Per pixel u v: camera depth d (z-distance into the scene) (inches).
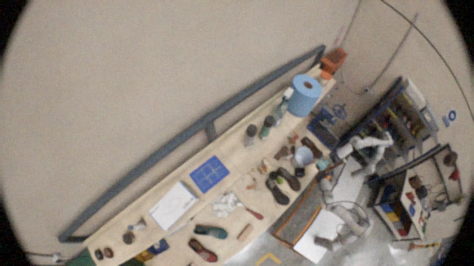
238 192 49.58
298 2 19.21
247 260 62.84
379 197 67.79
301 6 20.53
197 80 19.19
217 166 31.28
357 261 53.74
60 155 8.85
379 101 58.16
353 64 62.11
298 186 48.86
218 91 24.14
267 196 48.99
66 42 4.80
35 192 5.57
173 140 23.34
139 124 16.80
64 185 10.48
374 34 41.70
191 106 22.06
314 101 32.35
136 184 24.49
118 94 12.04
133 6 7.37
